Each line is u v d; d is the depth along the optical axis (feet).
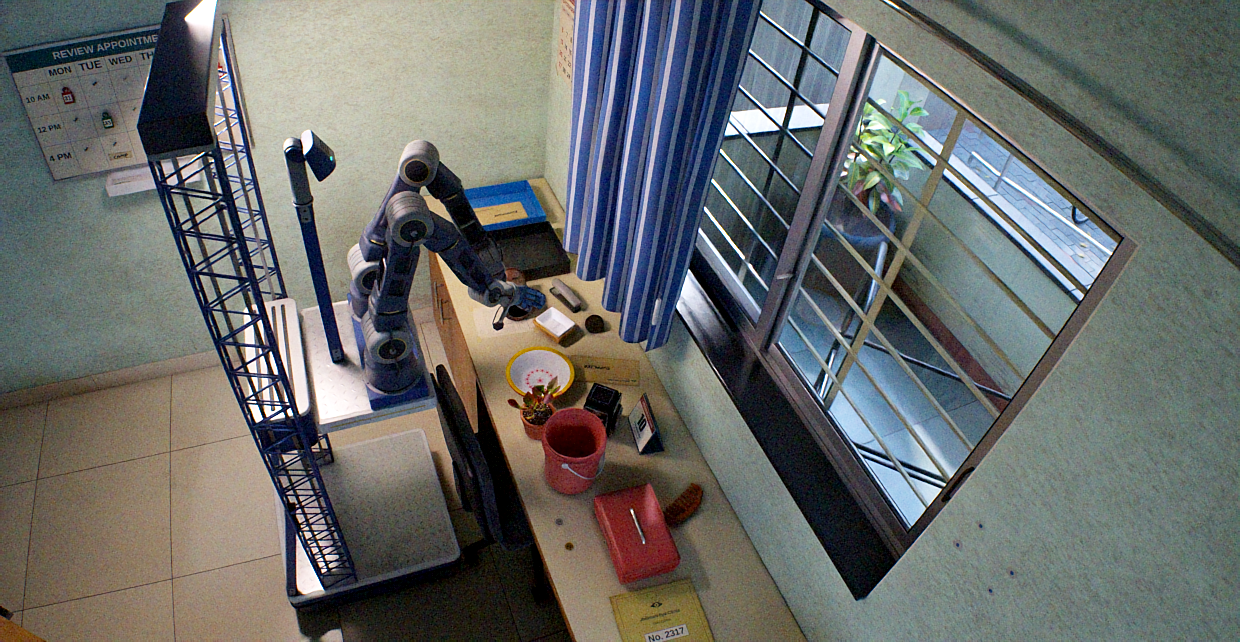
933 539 4.177
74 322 8.847
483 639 7.927
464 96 9.050
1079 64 2.733
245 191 5.856
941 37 3.074
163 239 8.644
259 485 9.006
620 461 6.996
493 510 6.711
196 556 8.156
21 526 7.992
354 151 8.960
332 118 8.532
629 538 6.104
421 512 8.396
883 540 5.275
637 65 5.664
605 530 6.200
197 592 7.829
